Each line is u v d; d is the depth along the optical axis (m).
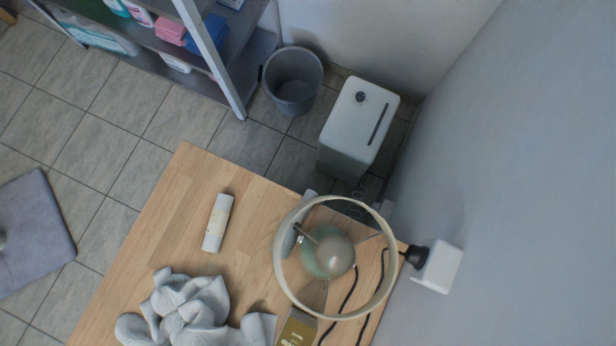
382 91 1.272
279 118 1.753
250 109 1.765
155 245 0.783
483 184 0.547
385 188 1.605
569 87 0.426
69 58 1.831
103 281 0.767
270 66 1.581
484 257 0.441
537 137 0.448
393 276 0.431
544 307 0.302
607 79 0.360
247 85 1.662
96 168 1.706
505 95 0.630
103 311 0.754
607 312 0.242
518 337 0.316
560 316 0.280
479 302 0.405
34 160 1.717
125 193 1.680
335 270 0.459
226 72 1.311
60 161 1.715
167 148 1.725
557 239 0.325
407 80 1.590
